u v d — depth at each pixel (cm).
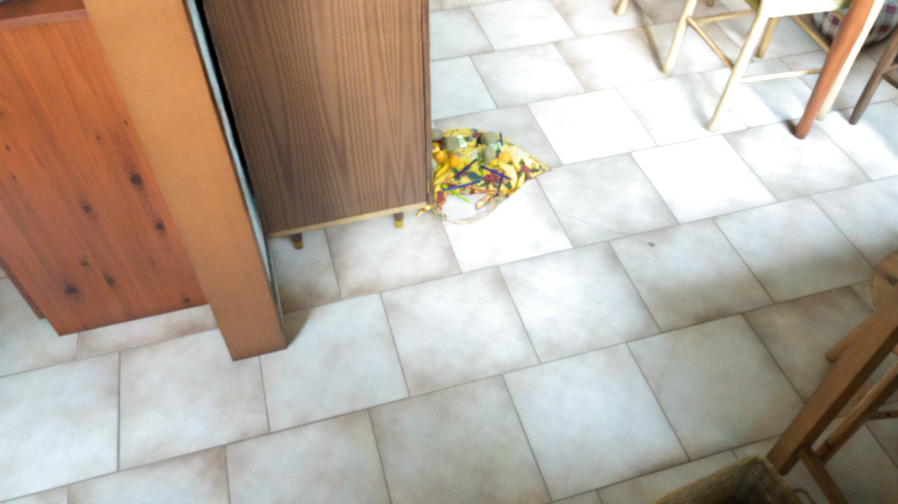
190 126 122.6
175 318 183.1
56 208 150.7
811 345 178.3
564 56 261.9
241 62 143.1
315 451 159.2
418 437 161.5
